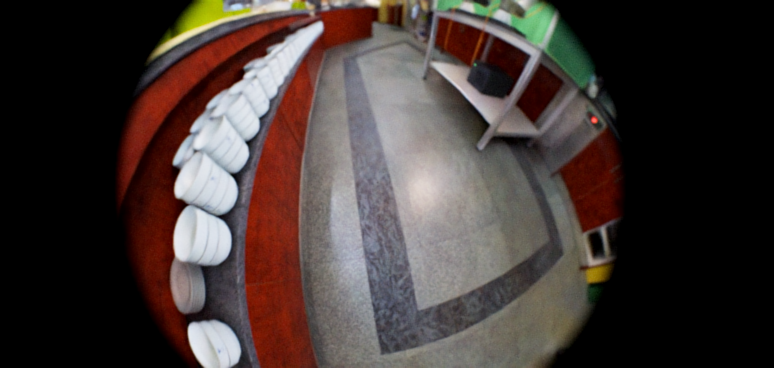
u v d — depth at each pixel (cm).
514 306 51.1
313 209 84.2
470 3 48.5
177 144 26.0
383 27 415.1
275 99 56.8
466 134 111.5
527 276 58.3
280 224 57.6
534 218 75.8
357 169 95.8
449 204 84.2
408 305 60.7
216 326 14.2
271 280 41.2
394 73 162.3
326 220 81.3
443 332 51.8
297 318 47.1
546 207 78.7
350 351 49.1
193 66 13.1
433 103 130.6
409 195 87.4
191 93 27.8
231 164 33.4
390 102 129.2
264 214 47.4
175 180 25.8
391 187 89.8
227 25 15.9
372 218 81.7
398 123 115.2
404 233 77.6
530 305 48.1
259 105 45.6
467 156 100.6
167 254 17.7
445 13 72.5
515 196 84.9
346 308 60.5
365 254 73.2
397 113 121.3
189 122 30.3
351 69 170.4
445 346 47.5
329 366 43.7
